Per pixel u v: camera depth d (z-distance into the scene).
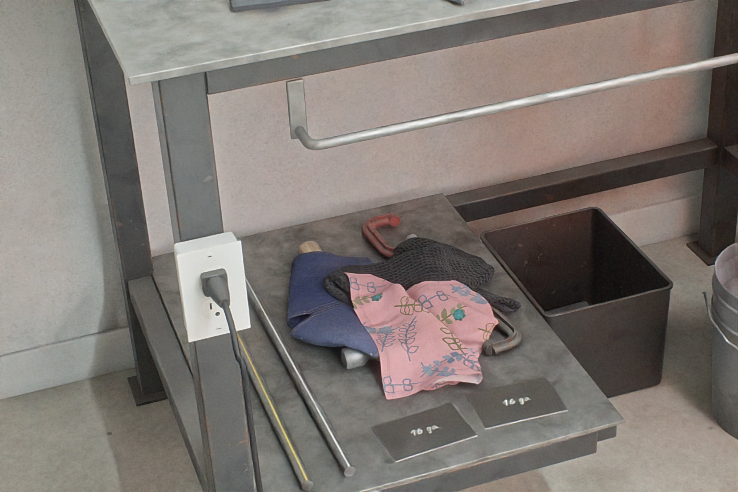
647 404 2.399
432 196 2.517
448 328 2.140
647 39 2.584
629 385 2.413
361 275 2.250
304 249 2.352
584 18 1.647
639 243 2.797
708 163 2.638
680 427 2.346
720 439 2.316
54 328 2.475
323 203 2.529
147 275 2.360
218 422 1.751
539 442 1.953
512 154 2.610
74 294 2.456
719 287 2.215
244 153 2.430
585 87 1.634
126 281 2.353
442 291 2.173
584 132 2.638
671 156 2.605
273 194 2.487
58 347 2.485
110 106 2.194
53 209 2.365
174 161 1.560
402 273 2.254
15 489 2.301
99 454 2.363
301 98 1.572
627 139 2.678
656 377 2.424
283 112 2.416
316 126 2.450
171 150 1.552
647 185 2.747
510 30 1.623
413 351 2.093
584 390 2.042
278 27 1.531
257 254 2.387
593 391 2.039
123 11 1.588
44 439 2.402
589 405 2.013
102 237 2.420
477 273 2.281
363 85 2.441
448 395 2.048
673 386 2.435
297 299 2.231
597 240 2.568
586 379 2.063
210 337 1.687
